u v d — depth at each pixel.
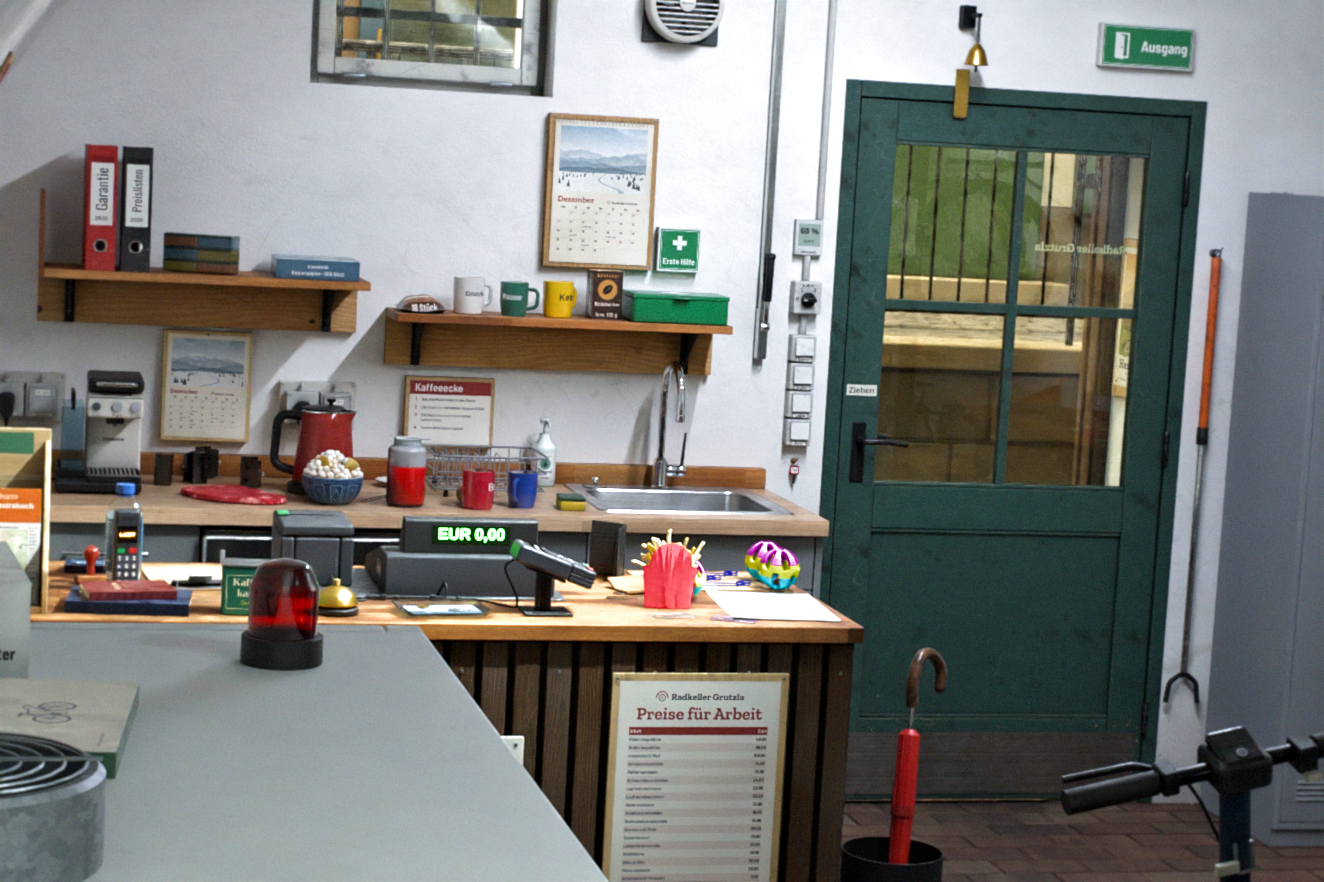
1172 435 7.335
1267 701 7.075
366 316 6.750
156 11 6.529
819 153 6.988
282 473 6.702
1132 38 7.129
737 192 6.947
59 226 6.537
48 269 6.252
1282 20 7.262
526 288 6.673
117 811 1.524
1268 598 7.085
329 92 6.656
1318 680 7.007
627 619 4.715
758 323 6.972
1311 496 6.934
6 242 6.511
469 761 1.694
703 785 4.734
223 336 6.636
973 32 7.050
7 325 6.537
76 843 1.371
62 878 1.363
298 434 6.440
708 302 6.736
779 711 4.751
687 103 6.884
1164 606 7.395
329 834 1.498
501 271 6.821
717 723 4.725
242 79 6.600
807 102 6.963
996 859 6.756
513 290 6.655
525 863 1.460
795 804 4.788
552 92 6.803
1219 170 7.273
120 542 4.675
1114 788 3.038
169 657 1.975
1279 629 7.018
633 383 6.944
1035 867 6.699
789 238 6.998
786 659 4.749
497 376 6.853
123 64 6.525
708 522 6.384
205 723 1.762
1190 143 7.238
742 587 5.115
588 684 4.664
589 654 4.657
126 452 6.362
